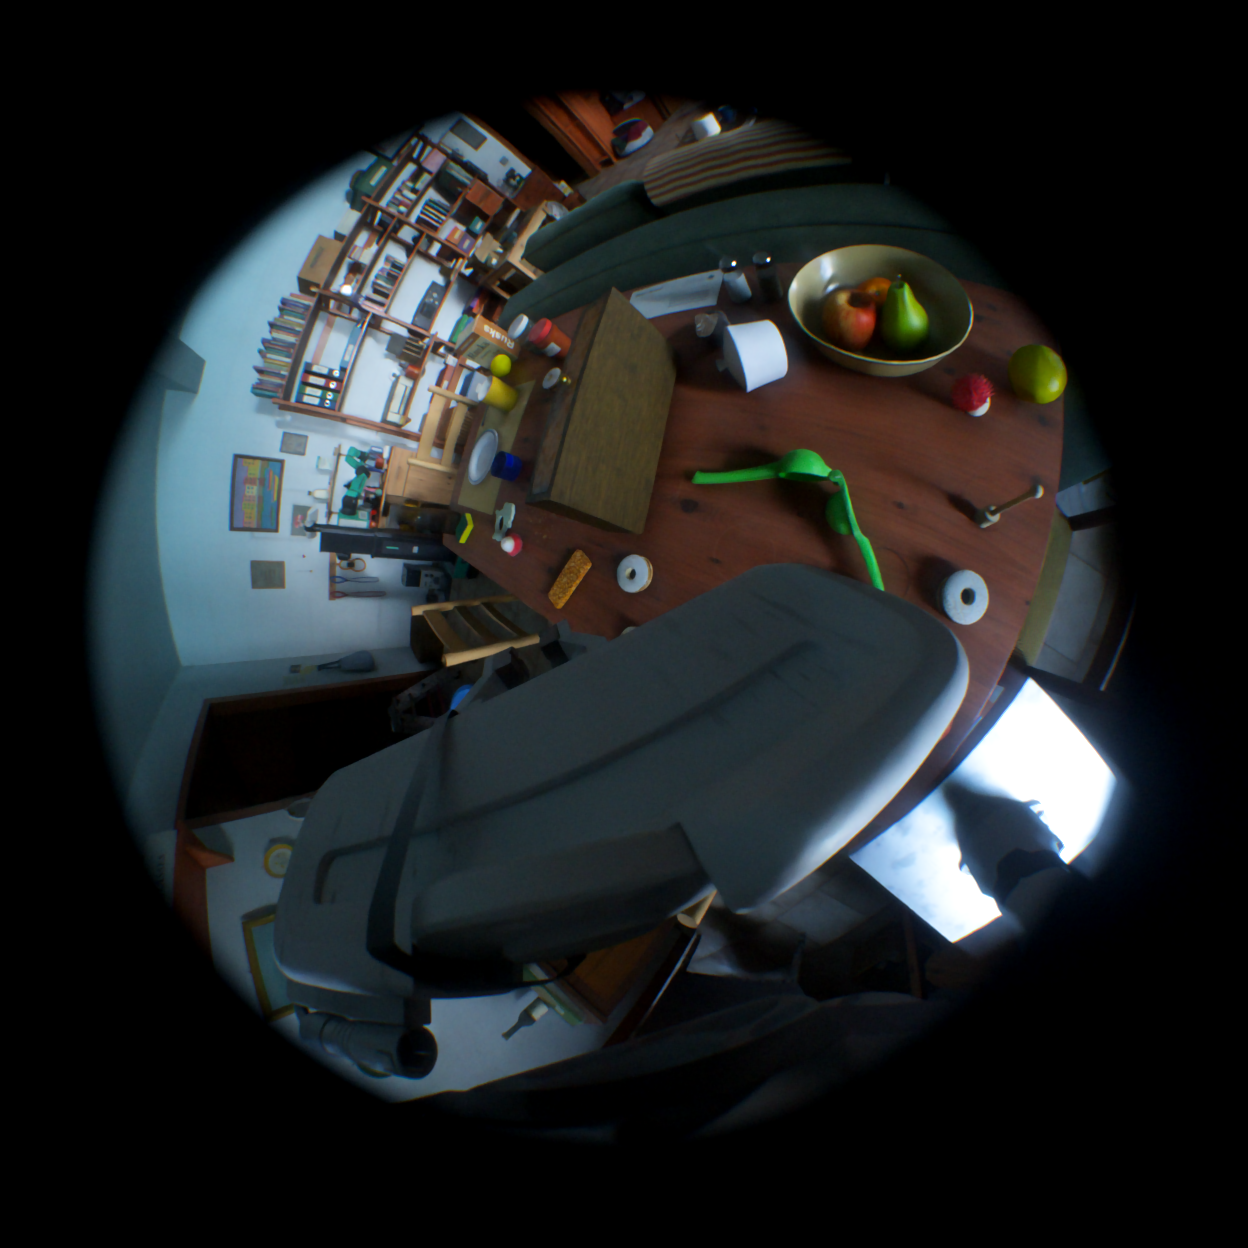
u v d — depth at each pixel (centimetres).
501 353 63.9
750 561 34.8
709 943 108.2
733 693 5.6
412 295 130.3
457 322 162.6
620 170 105.4
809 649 5.7
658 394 36.0
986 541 16.3
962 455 16.6
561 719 6.4
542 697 7.3
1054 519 17.2
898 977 38.6
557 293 52.6
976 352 11.3
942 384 15.9
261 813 76.1
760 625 6.6
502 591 202.1
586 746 5.5
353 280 90.7
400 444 199.1
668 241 30.9
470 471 78.0
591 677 7.3
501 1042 43.3
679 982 81.5
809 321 22.5
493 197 91.7
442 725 7.4
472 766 6.0
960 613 17.9
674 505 40.9
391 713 185.6
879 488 24.0
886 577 24.6
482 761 6.0
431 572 257.1
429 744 6.6
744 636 6.5
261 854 60.5
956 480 17.7
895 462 22.2
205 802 86.1
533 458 61.1
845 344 20.5
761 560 33.9
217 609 118.4
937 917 19.7
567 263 47.2
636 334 29.9
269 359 74.8
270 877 54.7
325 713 250.9
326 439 148.8
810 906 79.5
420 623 267.1
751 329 23.0
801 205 14.7
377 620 252.3
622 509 37.4
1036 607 21.9
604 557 49.5
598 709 6.3
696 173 17.8
